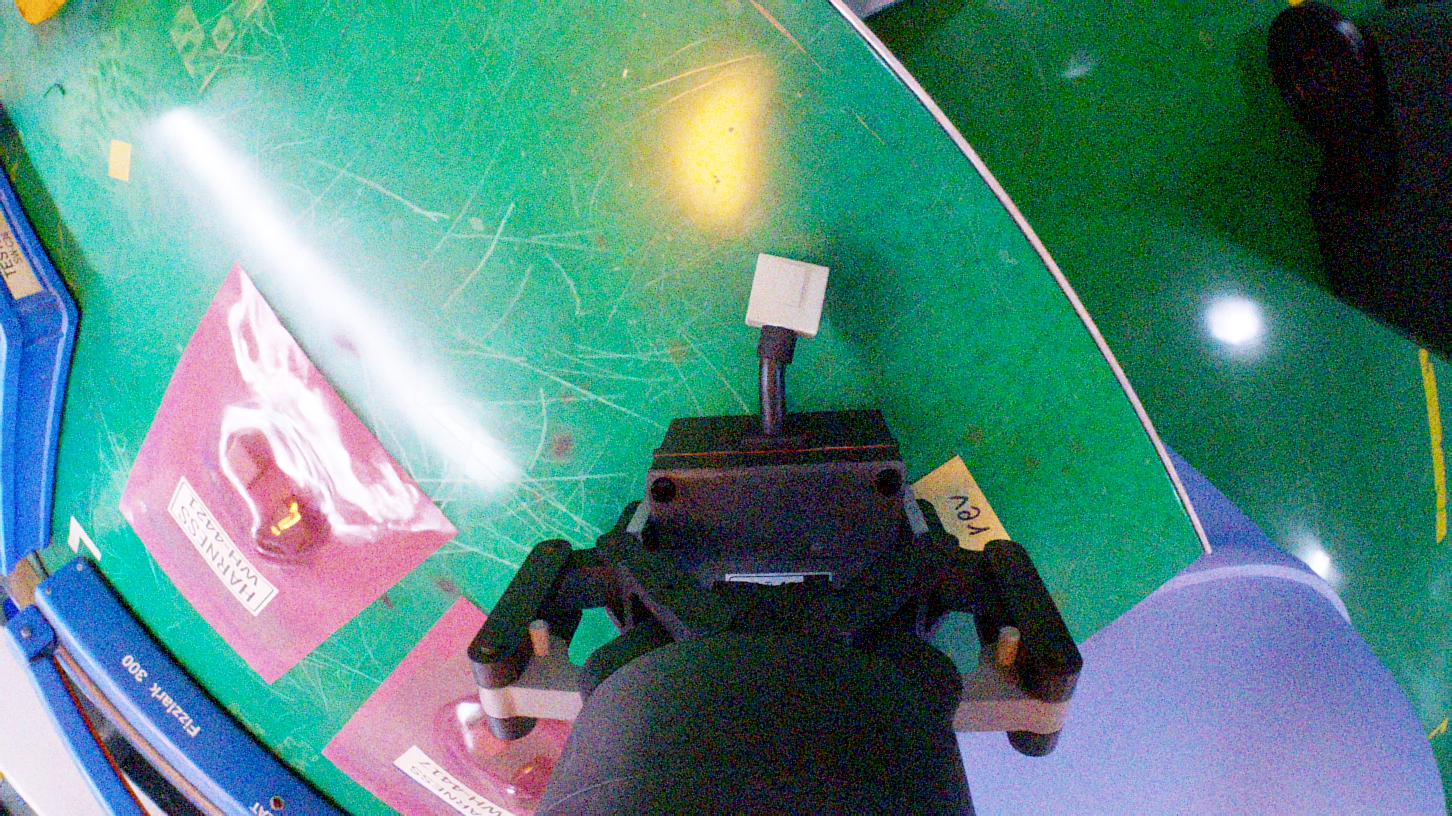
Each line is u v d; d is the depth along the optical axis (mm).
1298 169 732
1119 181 828
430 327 229
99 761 278
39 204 239
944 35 800
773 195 193
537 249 211
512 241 211
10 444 248
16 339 212
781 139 186
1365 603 999
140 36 195
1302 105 639
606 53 183
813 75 177
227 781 336
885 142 181
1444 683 1032
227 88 202
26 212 243
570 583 176
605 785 71
